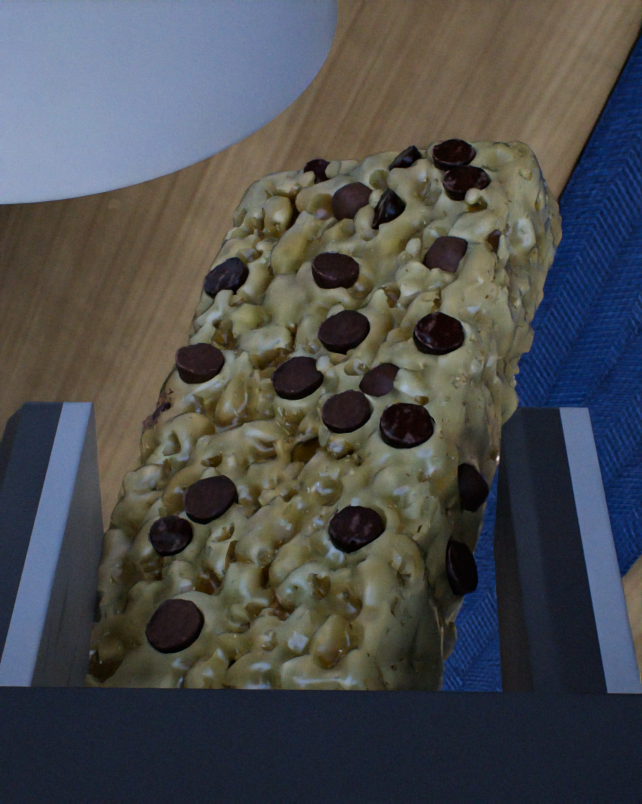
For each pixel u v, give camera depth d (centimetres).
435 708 16.2
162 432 24.2
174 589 22.3
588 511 20.5
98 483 22.9
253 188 26.9
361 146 35.7
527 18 32.8
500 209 24.8
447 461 22.4
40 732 16.0
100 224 39.3
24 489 20.8
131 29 26.7
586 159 33.8
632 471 37.6
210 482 23.1
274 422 23.7
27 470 21.1
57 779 15.6
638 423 36.9
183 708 16.2
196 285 39.3
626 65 32.4
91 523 22.3
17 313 41.8
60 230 39.8
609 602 19.1
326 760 15.7
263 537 22.3
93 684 21.9
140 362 41.3
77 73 26.8
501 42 33.3
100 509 23.1
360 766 15.7
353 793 15.5
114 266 39.9
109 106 27.2
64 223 39.7
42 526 20.2
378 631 20.9
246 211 26.7
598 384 36.7
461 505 22.6
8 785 15.5
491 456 23.7
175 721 16.1
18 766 15.7
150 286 39.8
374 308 24.4
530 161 25.4
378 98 34.9
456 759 15.8
